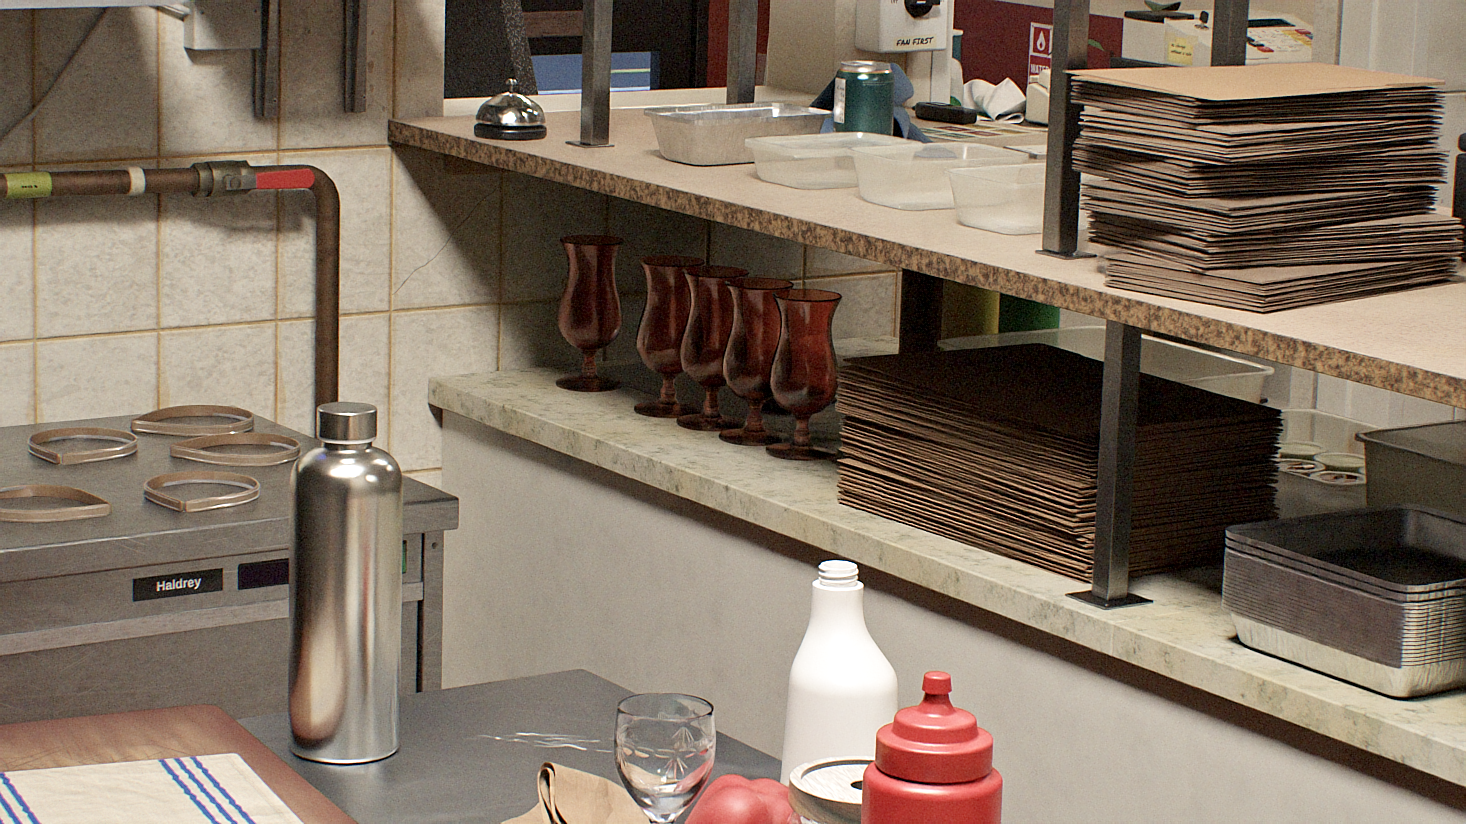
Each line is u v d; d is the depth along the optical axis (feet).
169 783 8.201
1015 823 11.200
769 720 12.325
